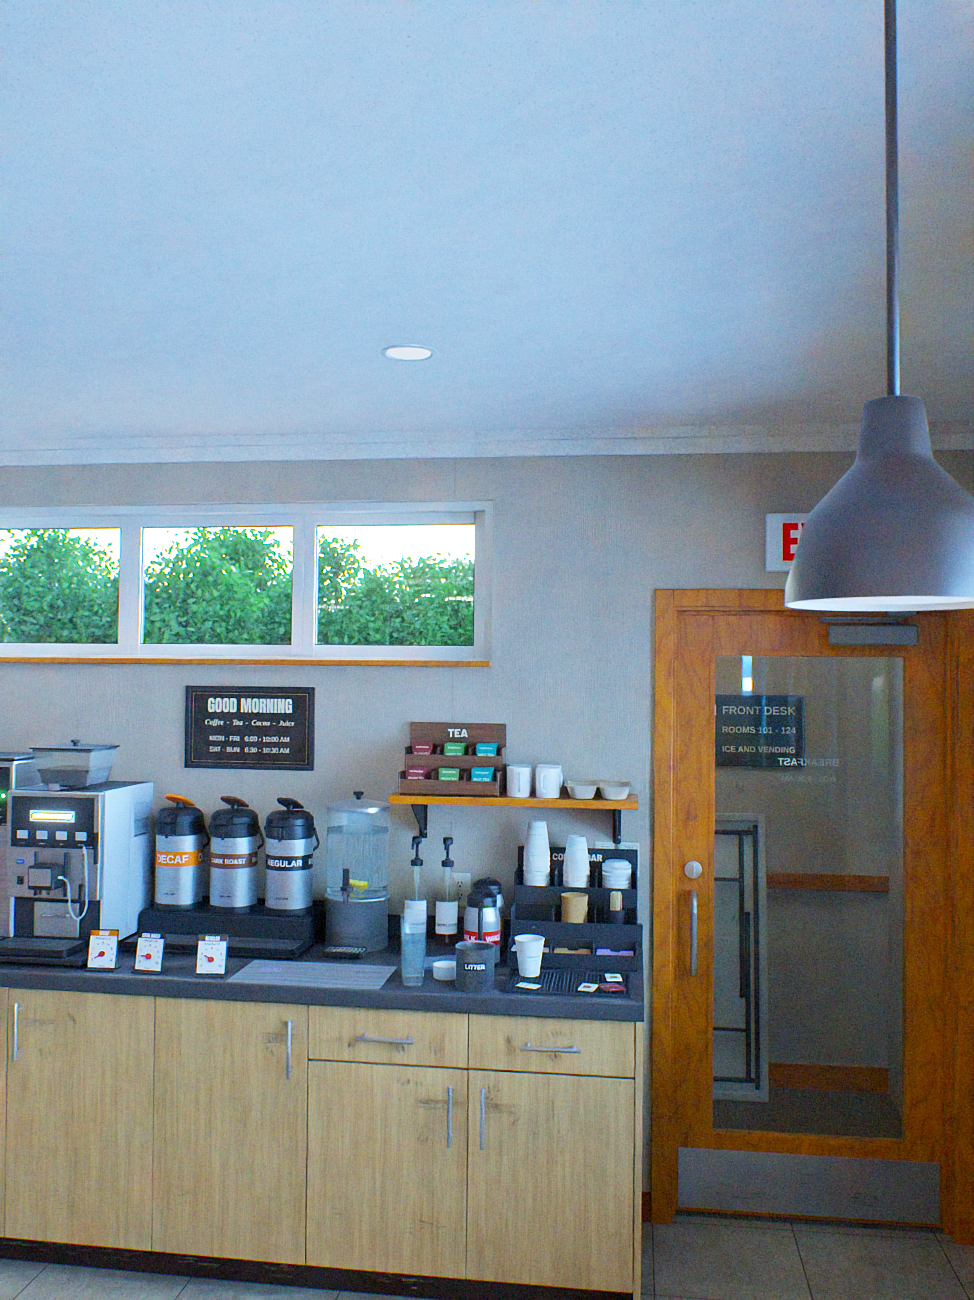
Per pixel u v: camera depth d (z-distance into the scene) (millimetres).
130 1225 3272
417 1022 3174
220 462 3981
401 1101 3173
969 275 2305
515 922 3536
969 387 3184
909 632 3655
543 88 1593
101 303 2540
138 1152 3276
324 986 3204
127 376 3164
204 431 3874
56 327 2719
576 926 3509
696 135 1726
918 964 3672
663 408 3480
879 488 1033
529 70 1546
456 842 3818
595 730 3766
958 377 3081
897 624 3672
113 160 1828
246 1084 3237
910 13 1398
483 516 3927
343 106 1649
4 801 3590
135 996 3293
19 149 1790
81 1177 3297
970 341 2753
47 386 3281
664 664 3728
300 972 3353
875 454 1068
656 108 1645
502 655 3818
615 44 1479
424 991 3169
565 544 3801
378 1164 3176
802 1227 3655
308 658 3951
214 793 3943
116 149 1789
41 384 3258
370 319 2641
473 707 3826
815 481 3693
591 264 2274
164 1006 3279
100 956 3346
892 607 1184
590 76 1559
